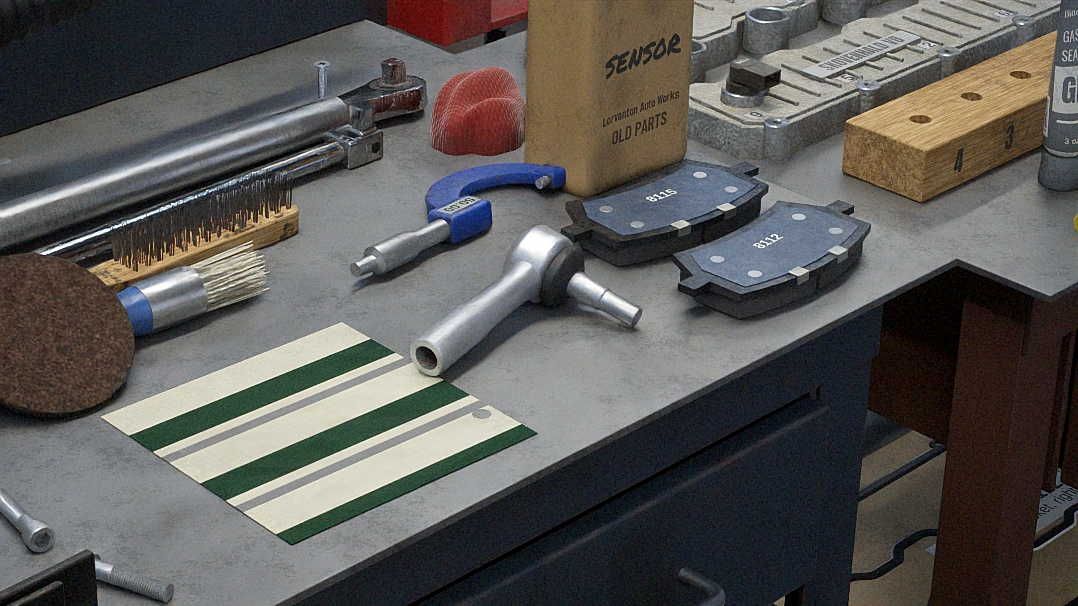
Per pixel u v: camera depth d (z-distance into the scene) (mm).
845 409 1529
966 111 1746
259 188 1493
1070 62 1682
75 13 1505
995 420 1691
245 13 1735
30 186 1555
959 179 1729
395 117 1664
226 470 1260
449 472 1263
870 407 1859
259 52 1758
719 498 1431
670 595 1429
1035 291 1594
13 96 1616
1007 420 1683
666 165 1603
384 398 1328
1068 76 1686
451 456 1277
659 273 1468
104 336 1335
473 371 1358
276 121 1589
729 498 1439
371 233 1507
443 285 1448
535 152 1573
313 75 1725
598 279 1459
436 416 1313
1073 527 2156
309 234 1504
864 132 1719
